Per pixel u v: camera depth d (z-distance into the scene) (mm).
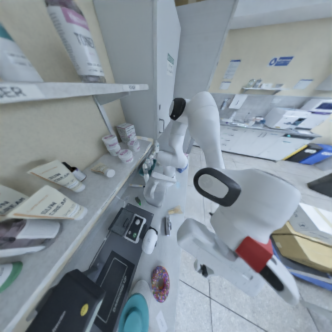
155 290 375
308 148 2070
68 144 312
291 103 1884
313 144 2084
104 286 401
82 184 301
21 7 180
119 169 379
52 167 223
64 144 301
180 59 599
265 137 2037
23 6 182
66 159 317
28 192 250
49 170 220
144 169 816
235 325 750
